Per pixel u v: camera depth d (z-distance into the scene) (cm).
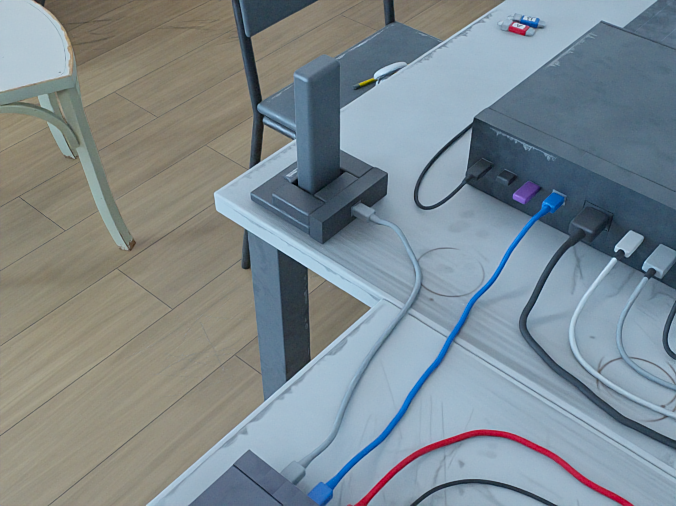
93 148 182.1
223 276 193.7
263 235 97.2
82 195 214.0
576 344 83.2
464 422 76.7
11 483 156.0
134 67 256.3
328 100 88.5
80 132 177.0
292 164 100.8
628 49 104.0
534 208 95.1
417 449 74.7
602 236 90.8
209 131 233.2
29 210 210.0
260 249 102.3
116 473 157.5
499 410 77.7
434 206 95.1
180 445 161.8
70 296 189.3
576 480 72.5
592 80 99.2
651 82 98.9
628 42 105.2
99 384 172.1
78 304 187.6
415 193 98.8
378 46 176.6
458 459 74.0
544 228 95.1
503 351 82.6
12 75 167.9
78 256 198.4
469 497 71.4
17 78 167.1
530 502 71.1
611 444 75.1
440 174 102.0
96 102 243.2
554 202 90.6
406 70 118.3
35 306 187.2
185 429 164.4
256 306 110.8
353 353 82.4
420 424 76.6
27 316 185.1
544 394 79.0
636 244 86.2
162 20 276.4
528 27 125.0
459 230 94.9
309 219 92.0
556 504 70.9
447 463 73.7
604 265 91.0
